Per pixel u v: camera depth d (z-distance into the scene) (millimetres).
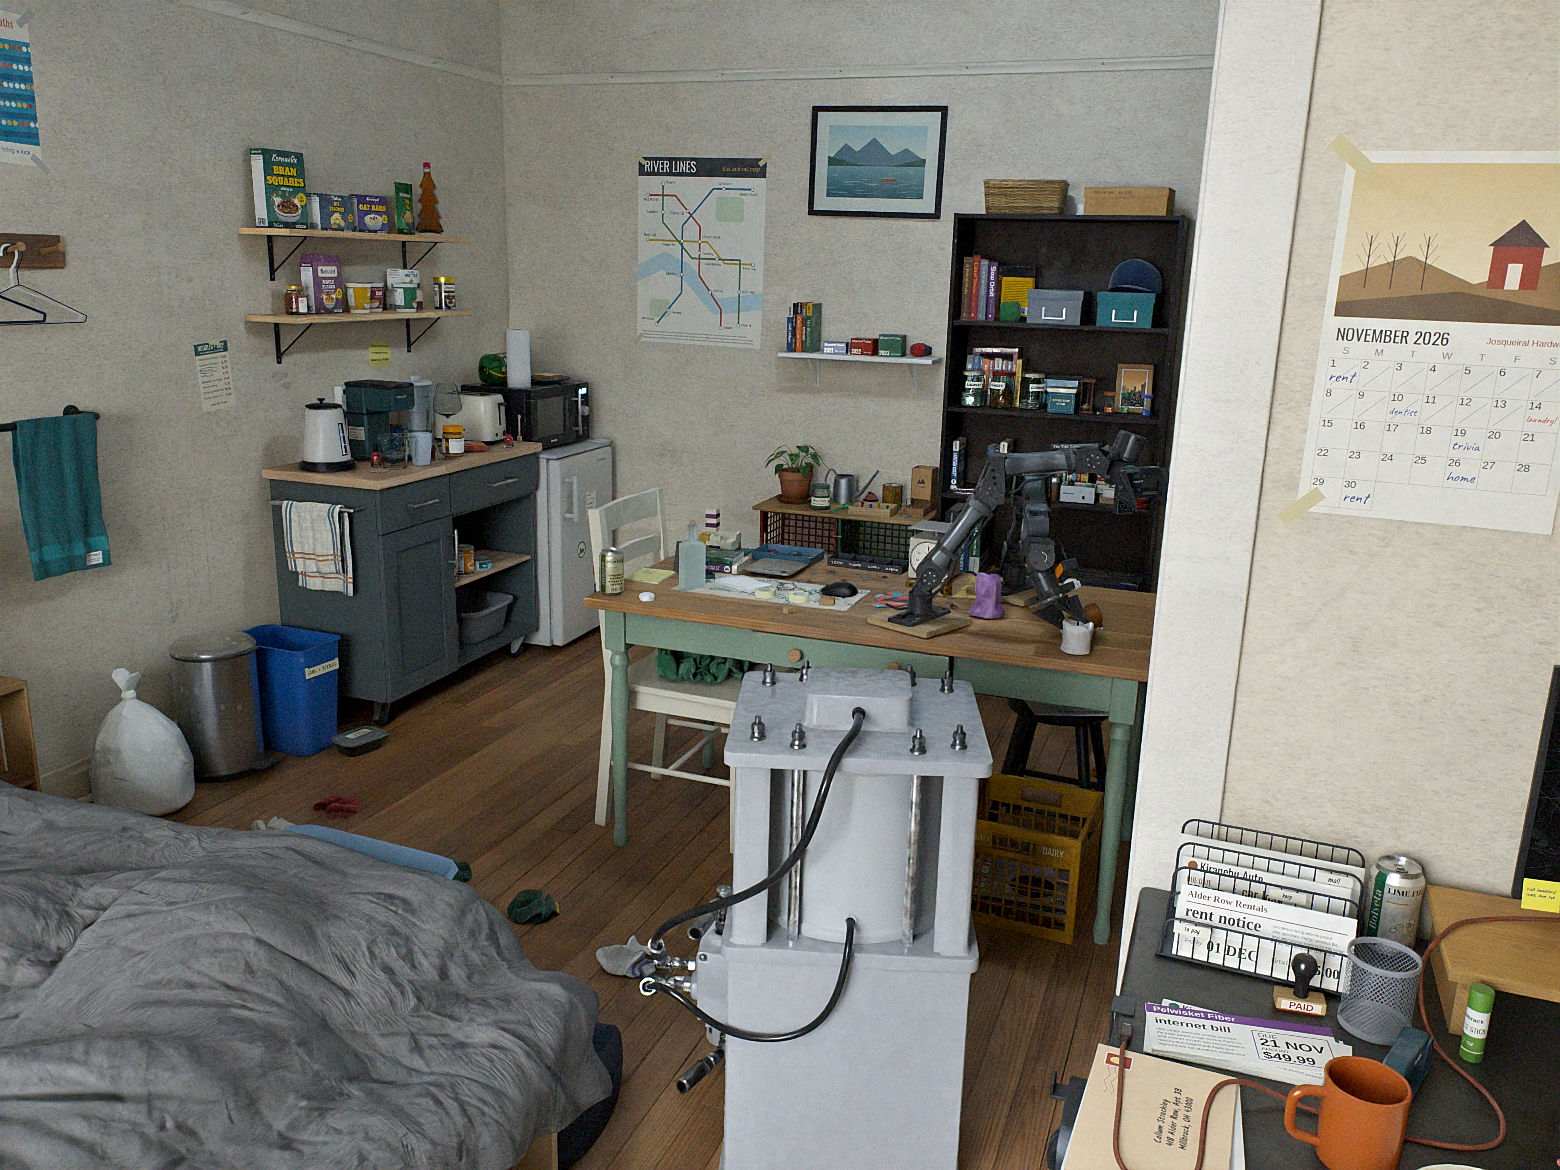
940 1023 2141
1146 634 3149
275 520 4291
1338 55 1549
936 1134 2195
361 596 4236
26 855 2148
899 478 5149
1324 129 1573
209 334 4023
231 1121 1569
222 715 3857
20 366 3423
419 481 4309
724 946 2126
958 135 4759
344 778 3960
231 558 4216
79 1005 1700
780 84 4953
